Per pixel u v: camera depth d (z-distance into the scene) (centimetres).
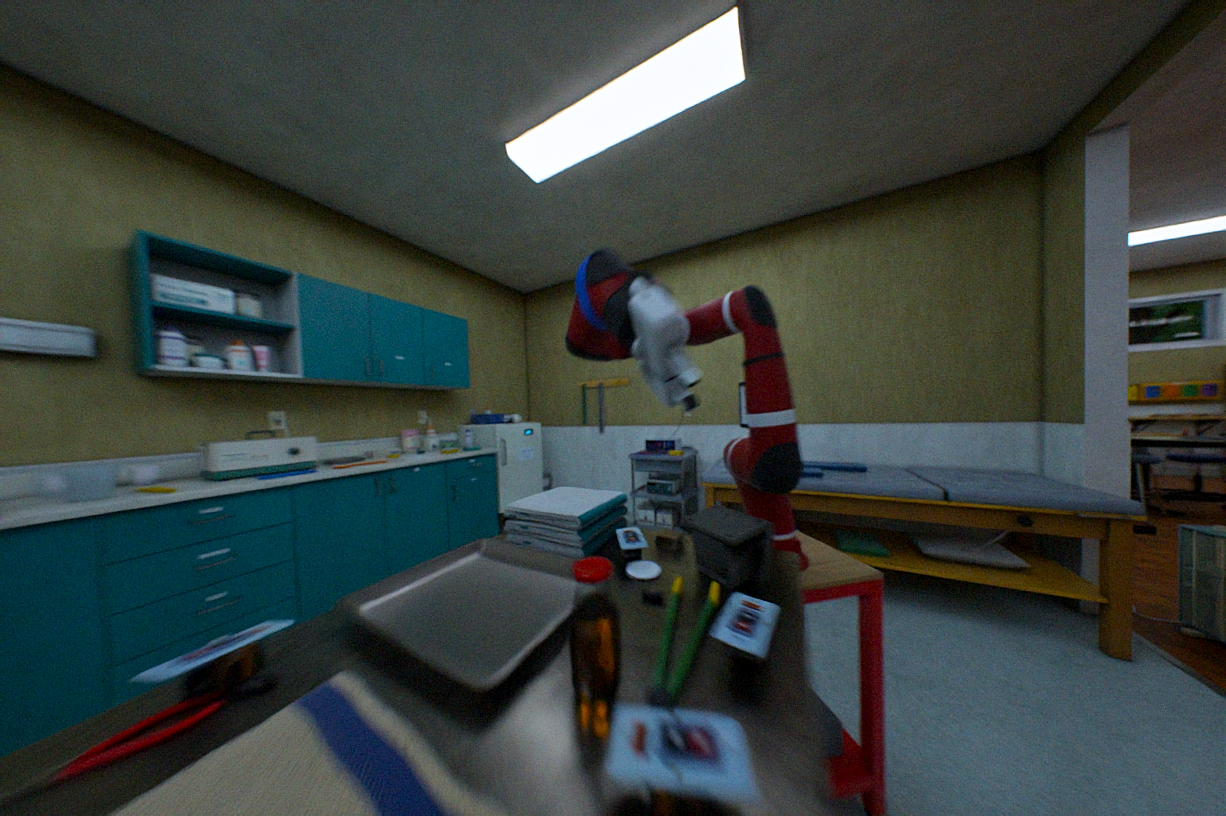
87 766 28.2
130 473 148.0
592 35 123.9
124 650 115.7
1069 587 148.0
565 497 78.7
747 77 141.5
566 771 26.9
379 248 245.7
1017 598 181.2
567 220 241.7
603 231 257.8
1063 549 177.9
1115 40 131.5
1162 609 168.0
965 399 206.7
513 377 366.2
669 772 22.9
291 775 26.7
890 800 90.8
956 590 190.8
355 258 231.7
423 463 213.1
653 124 163.2
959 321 206.7
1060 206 176.3
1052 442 183.7
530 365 383.7
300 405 203.7
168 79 134.7
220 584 135.6
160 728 32.0
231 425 178.1
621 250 289.0
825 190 217.3
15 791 26.1
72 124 139.4
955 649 145.4
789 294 251.8
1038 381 191.5
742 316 71.9
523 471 298.7
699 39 122.3
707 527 56.2
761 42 128.1
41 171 133.4
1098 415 162.5
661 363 39.5
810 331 246.0
